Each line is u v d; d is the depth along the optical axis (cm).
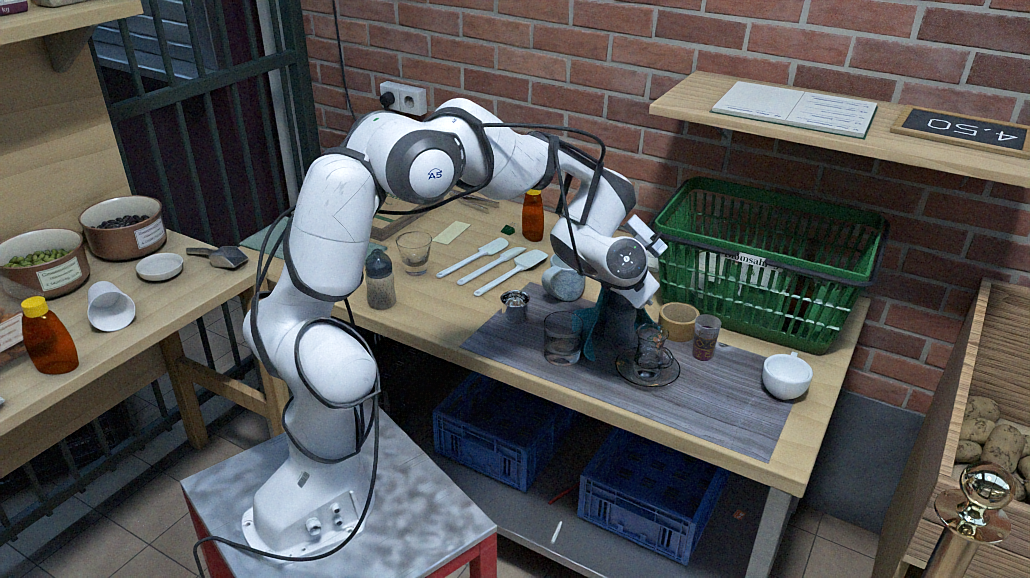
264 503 123.3
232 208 236.8
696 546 188.8
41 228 182.2
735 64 176.5
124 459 238.5
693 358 163.2
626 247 127.6
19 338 149.1
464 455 209.3
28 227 179.4
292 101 258.2
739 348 166.5
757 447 140.7
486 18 204.5
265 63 230.9
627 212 134.2
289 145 269.4
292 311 111.1
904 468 200.6
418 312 176.9
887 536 187.8
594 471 197.2
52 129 177.8
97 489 228.0
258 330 112.9
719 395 153.0
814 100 160.9
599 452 193.9
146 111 201.0
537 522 194.5
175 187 321.6
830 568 207.6
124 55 284.7
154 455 240.2
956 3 149.5
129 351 156.7
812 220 184.7
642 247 134.0
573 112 204.6
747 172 187.1
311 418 113.0
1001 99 153.0
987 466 108.3
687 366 160.9
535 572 205.3
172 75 205.4
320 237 104.1
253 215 303.8
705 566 183.9
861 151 143.0
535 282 188.7
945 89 157.1
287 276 107.5
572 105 203.4
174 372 225.6
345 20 229.7
